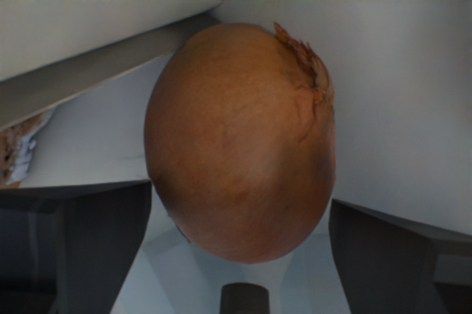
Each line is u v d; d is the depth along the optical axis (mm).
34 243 111
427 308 114
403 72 199
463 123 197
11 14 93
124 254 160
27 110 108
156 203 256
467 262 111
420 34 193
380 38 199
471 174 201
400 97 202
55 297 114
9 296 113
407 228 128
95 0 117
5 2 89
